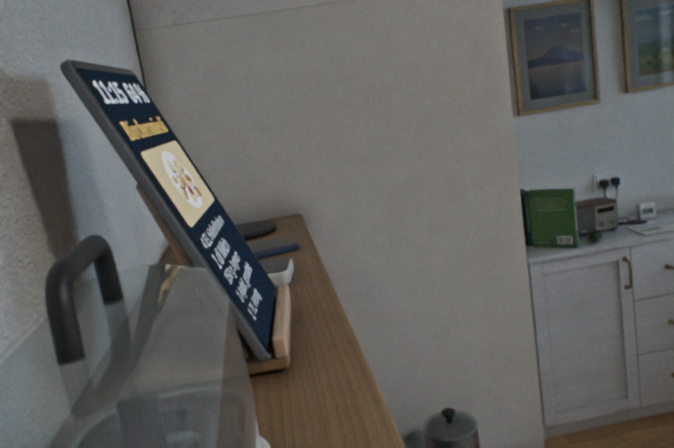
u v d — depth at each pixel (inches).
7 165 17.59
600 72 123.71
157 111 23.22
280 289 23.65
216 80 43.05
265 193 44.68
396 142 45.22
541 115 123.67
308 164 44.72
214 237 20.43
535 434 50.34
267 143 44.14
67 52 25.48
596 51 122.02
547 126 124.17
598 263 112.71
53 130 22.08
